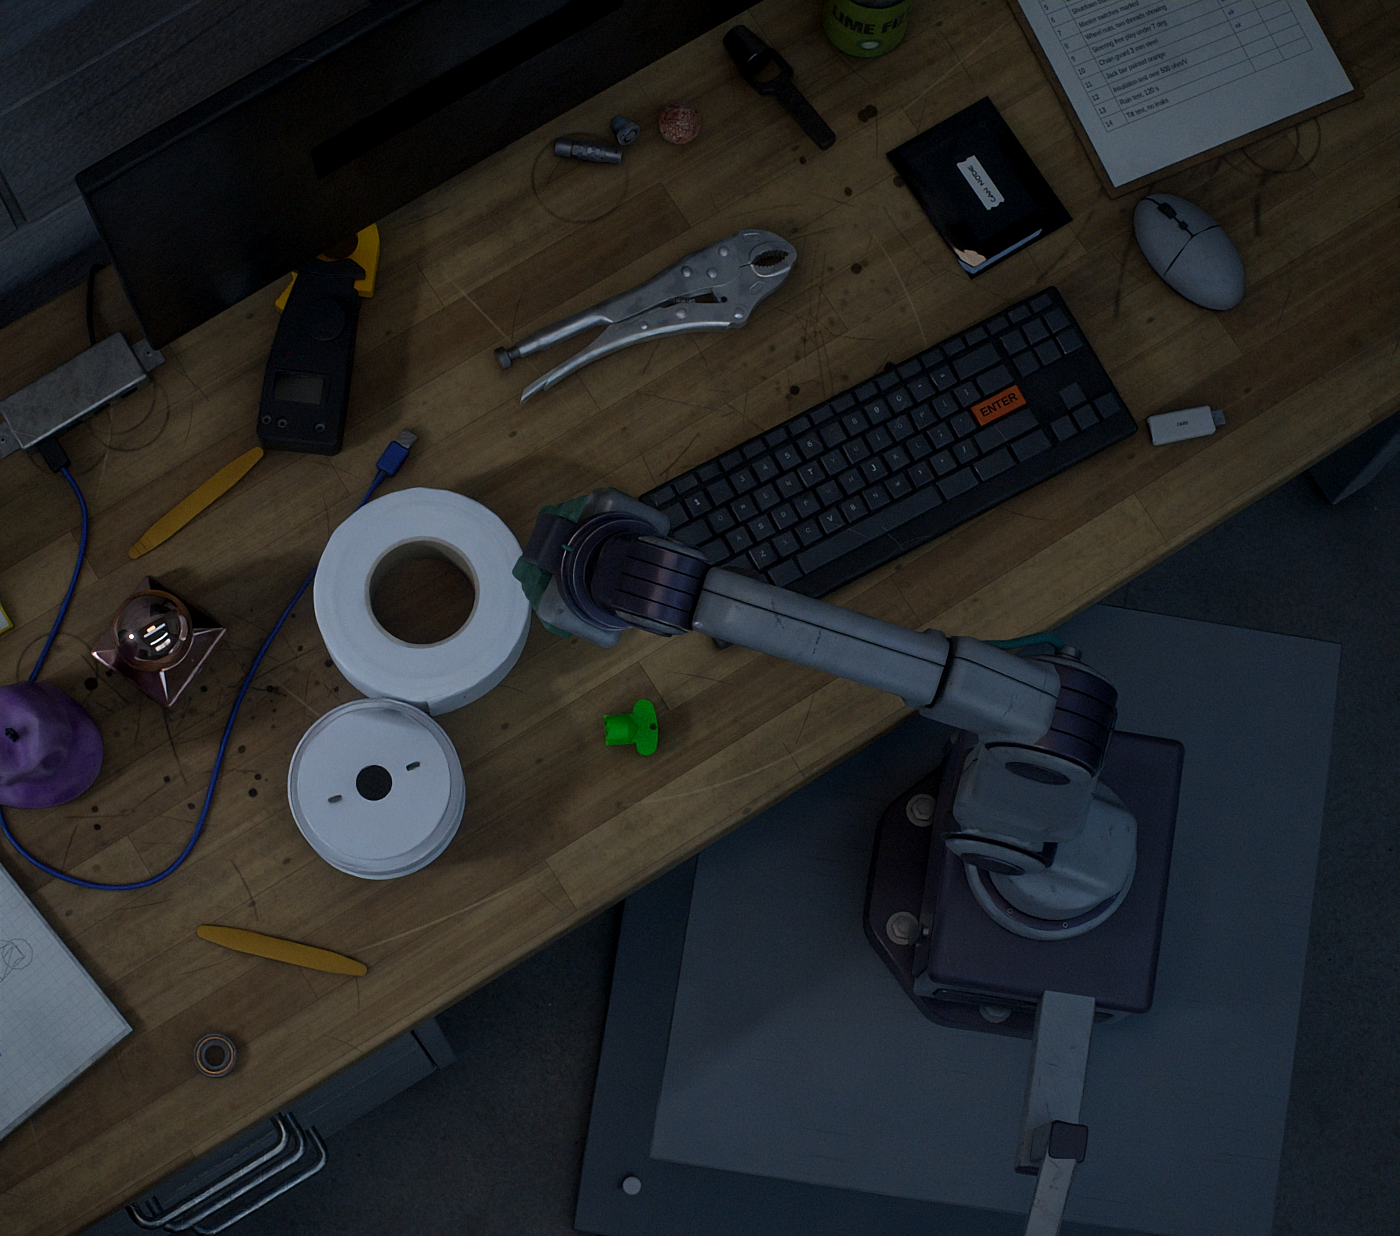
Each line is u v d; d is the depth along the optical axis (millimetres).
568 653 2209
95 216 1835
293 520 2223
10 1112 2113
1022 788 1843
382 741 2133
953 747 2241
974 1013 2315
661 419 2250
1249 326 2285
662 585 1673
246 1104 2130
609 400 2252
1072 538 2243
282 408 2209
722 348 2264
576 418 2248
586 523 1767
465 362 2254
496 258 2272
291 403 2209
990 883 2140
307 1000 2147
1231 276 2260
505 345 2258
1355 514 3028
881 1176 2331
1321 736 2419
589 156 2280
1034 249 2291
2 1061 2120
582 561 1753
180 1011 2142
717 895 2373
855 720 2207
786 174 2296
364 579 2160
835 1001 2359
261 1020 2143
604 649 2211
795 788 2210
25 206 2166
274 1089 2133
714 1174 2849
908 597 2228
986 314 2278
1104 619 2433
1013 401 2241
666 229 2282
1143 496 2252
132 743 2182
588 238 2278
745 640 1676
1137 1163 2340
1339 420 2272
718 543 2208
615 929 2909
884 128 2307
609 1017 2877
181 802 2174
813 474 2222
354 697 2196
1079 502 2249
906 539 2221
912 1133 2339
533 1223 2845
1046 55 2321
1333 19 2344
